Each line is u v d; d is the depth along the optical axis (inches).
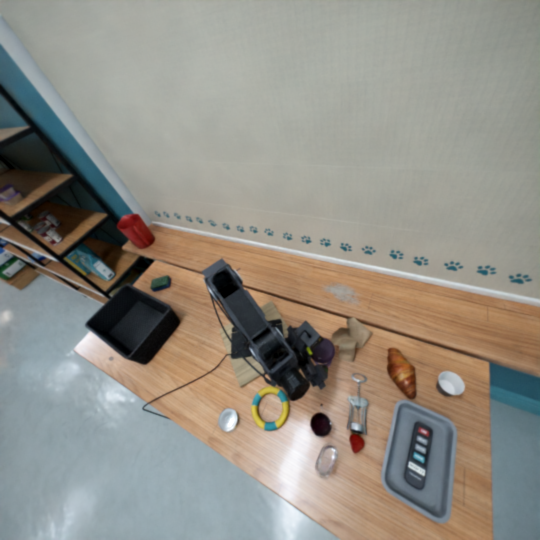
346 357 33.40
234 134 34.61
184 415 33.91
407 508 23.89
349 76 23.90
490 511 22.65
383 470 25.27
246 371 35.21
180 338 42.04
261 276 47.14
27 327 97.03
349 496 25.30
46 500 57.68
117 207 65.42
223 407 33.46
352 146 28.64
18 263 113.16
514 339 31.16
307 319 39.08
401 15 19.49
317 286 42.85
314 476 26.89
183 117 36.34
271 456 28.86
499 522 41.13
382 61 22.02
